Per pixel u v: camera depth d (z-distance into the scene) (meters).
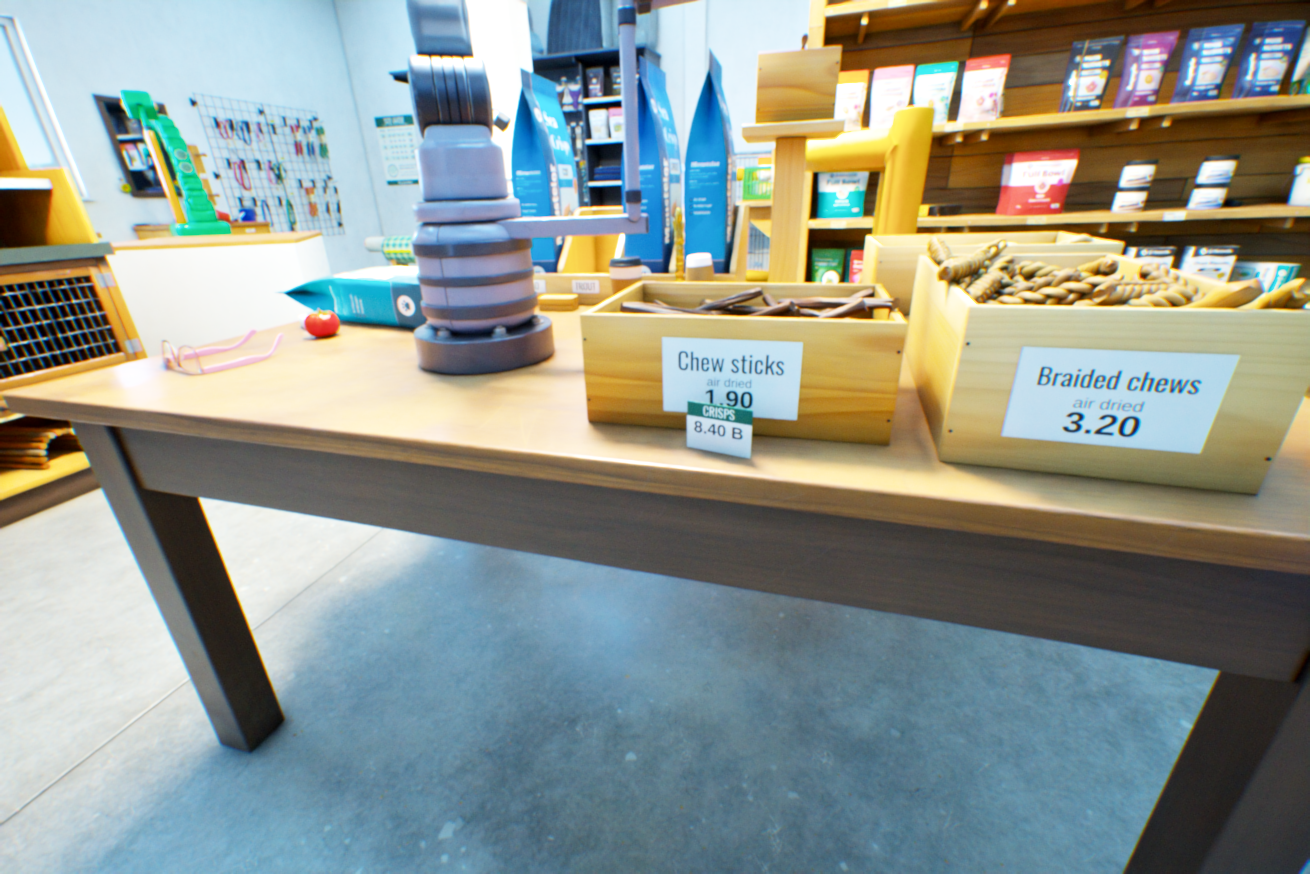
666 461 0.504
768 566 0.553
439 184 0.716
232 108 4.831
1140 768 0.956
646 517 0.575
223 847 0.891
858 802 0.914
